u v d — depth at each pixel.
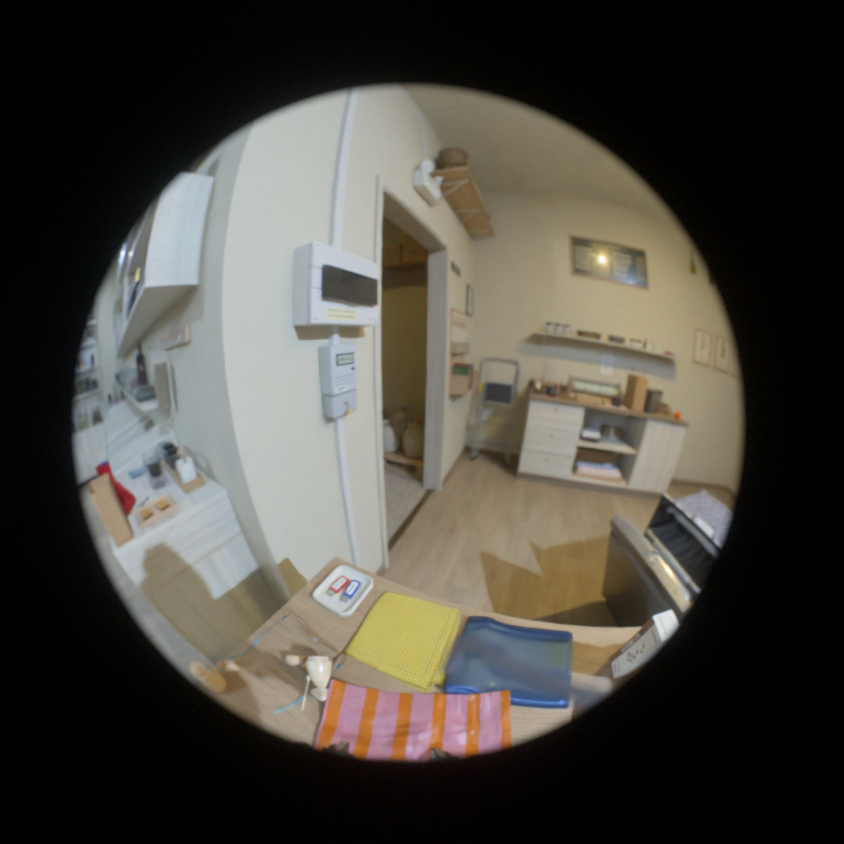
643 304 1.800
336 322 0.716
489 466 2.822
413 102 0.811
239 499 0.664
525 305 2.431
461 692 0.217
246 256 0.467
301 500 0.795
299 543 0.795
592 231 1.800
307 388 0.764
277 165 0.417
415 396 3.317
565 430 2.160
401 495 2.303
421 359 3.137
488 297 2.576
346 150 0.576
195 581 0.548
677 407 1.872
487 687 0.225
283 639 0.294
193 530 0.569
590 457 2.353
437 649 0.299
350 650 0.292
